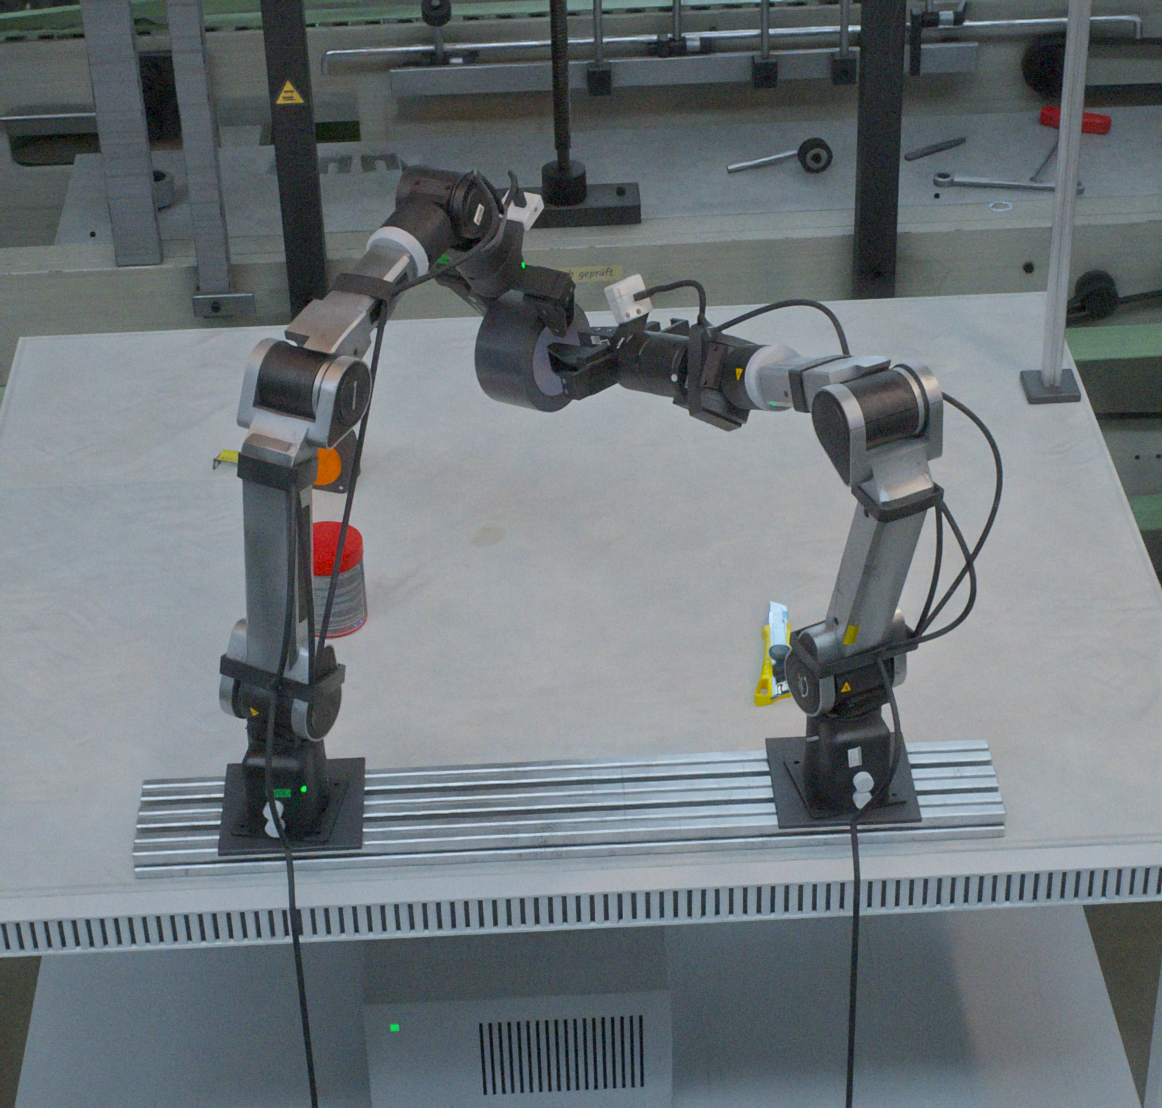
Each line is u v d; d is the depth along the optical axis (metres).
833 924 3.222
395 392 3.175
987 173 3.724
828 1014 3.096
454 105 3.882
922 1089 2.994
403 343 3.271
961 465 3.010
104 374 3.229
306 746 2.423
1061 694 2.657
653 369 2.503
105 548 2.918
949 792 2.498
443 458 3.051
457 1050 2.918
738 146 3.816
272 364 2.317
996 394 3.135
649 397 3.150
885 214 3.515
